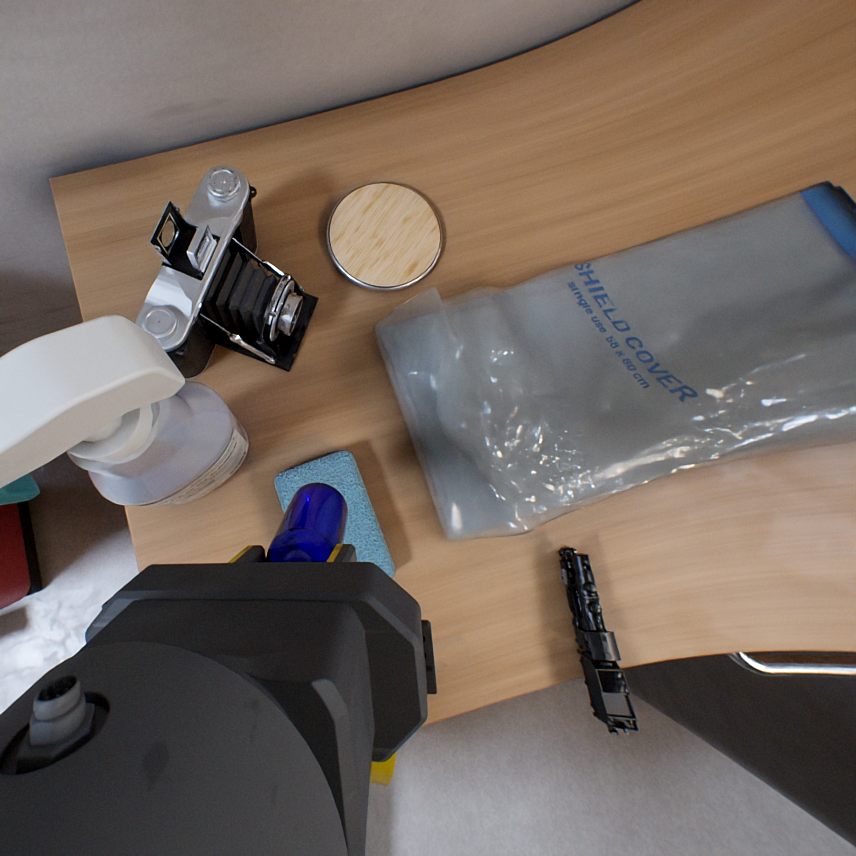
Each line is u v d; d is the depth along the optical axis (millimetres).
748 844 1181
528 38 481
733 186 457
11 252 549
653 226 451
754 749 934
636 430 416
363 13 399
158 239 325
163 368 169
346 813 128
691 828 1178
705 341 431
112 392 155
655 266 444
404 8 407
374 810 1157
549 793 1173
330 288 436
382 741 165
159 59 384
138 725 94
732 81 474
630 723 359
